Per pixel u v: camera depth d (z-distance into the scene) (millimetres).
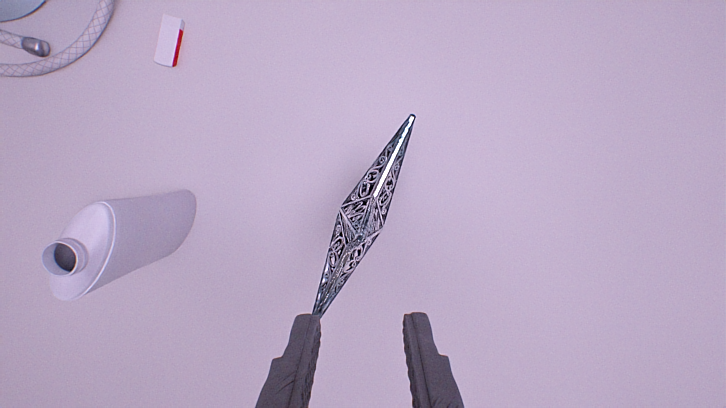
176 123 459
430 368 147
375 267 482
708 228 487
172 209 409
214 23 448
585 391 505
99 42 447
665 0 457
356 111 462
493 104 465
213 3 446
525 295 490
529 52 460
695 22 461
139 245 358
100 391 490
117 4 444
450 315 490
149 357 487
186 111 457
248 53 452
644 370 504
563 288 490
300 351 158
